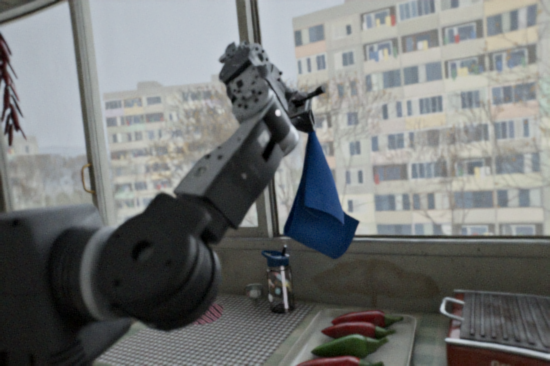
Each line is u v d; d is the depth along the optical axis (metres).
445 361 0.698
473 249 0.870
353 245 1.003
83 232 0.376
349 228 0.811
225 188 0.393
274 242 1.115
